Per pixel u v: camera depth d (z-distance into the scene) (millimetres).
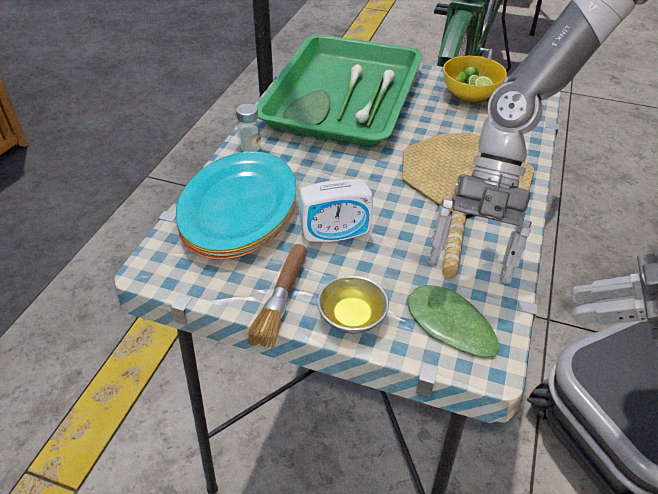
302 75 1371
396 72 1391
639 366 1454
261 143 1187
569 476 1513
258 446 1561
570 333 1836
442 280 930
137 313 930
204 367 1733
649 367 1453
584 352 1482
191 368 1123
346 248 978
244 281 923
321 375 1718
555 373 1529
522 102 773
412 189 1089
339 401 1659
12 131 2434
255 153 1098
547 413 1529
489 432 1597
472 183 808
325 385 1695
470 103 1304
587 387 1411
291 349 858
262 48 1571
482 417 812
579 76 2982
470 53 1969
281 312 856
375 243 987
